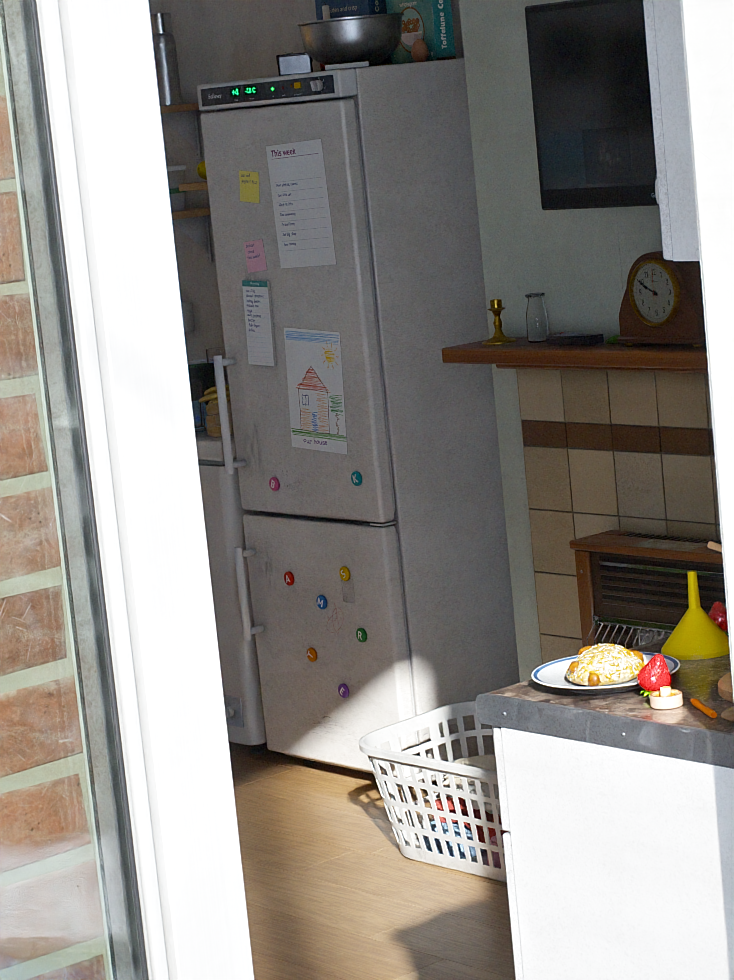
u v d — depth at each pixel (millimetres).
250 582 6474
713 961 3063
